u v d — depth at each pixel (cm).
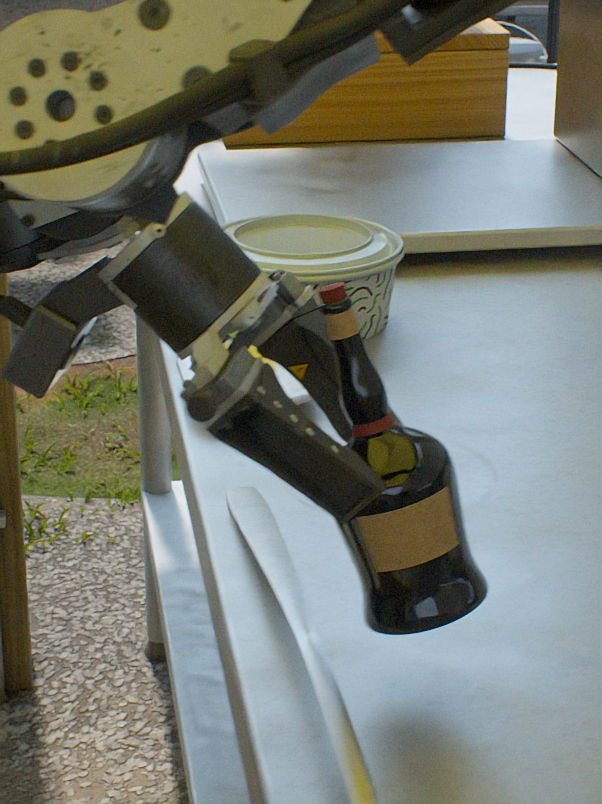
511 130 191.8
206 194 168.0
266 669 87.8
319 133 185.9
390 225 148.1
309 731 82.7
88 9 708.7
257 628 91.6
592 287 142.6
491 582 96.3
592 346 130.1
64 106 55.9
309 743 81.7
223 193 157.1
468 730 82.8
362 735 82.4
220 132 60.4
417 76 185.2
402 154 170.0
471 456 111.8
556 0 427.9
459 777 79.2
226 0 53.9
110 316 370.0
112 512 283.5
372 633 91.1
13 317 84.7
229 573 97.2
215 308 79.9
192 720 181.5
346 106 185.2
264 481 108.3
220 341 79.4
